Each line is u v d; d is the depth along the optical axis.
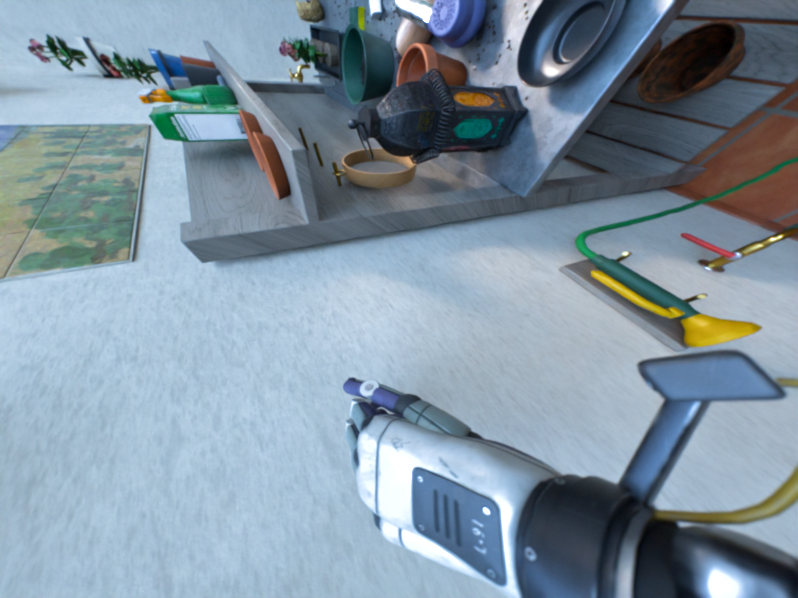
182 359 0.300
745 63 0.559
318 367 0.309
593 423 0.292
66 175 0.551
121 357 0.296
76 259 0.386
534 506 0.087
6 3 1.055
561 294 0.439
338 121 0.904
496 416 0.288
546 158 0.447
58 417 0.249
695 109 0.641
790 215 0.696
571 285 0.458
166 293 0.365
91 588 0.181
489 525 0.091
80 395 0.265
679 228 0.652
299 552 0.202
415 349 0.338
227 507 0.216
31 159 0.586
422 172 0.653
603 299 0.430
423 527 0.108
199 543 0.200
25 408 0.252
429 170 0.667
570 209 0.671
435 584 0.196
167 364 0.295
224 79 0.708
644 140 0.742
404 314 0.377
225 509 0.215
